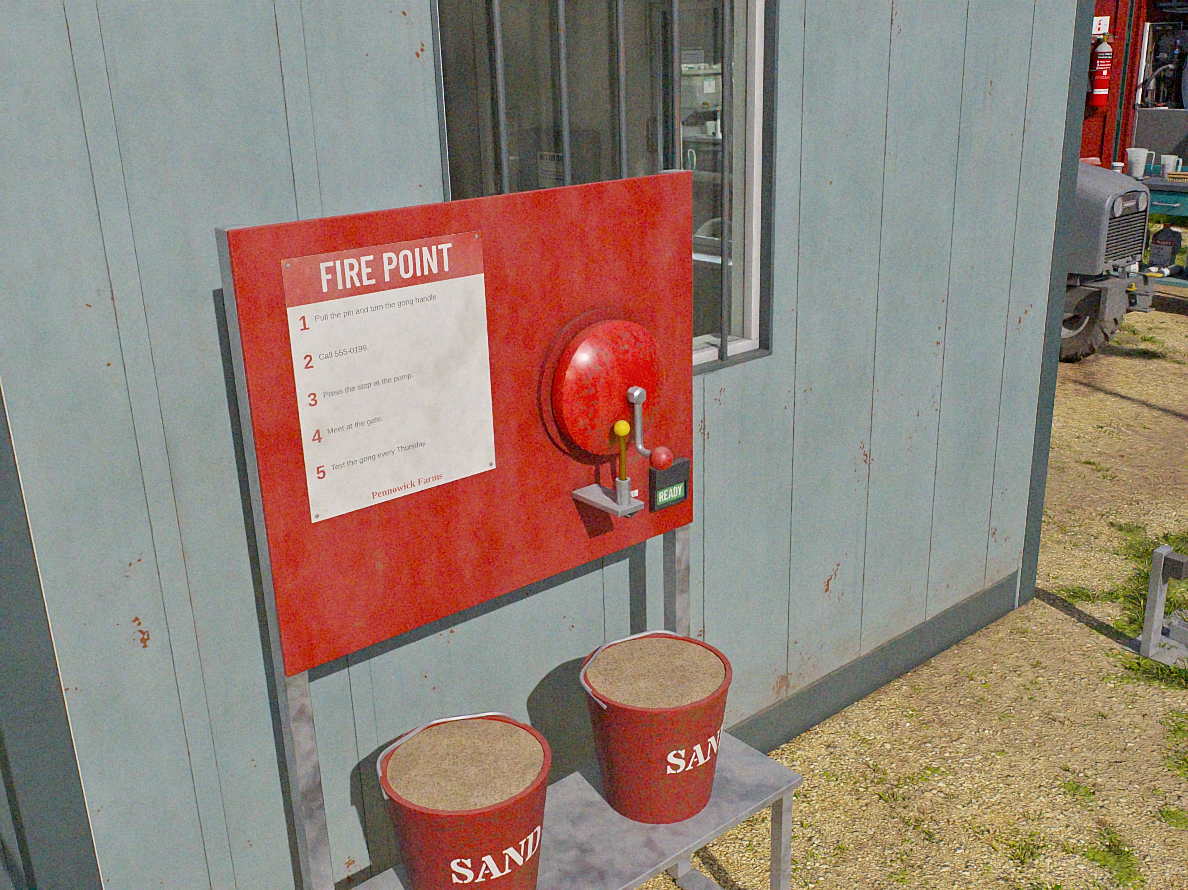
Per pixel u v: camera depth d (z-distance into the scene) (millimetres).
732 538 2743
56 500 1713
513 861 1830
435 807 1769
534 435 2002
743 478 2718
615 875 1994
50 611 1745
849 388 2903
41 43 1561
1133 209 5613
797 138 2567
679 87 2320
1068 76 3221
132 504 1788
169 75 1677
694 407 2553
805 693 3083
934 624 3435
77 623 1776
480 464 1938
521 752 1895
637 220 2040
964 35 2872
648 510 2229
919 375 3089
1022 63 3063
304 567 1768
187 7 1671
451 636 2258
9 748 1747
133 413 1754
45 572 1727
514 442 1977
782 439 2778
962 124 2949
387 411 1797
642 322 2104
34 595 1718
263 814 2073
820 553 2986
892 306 2940
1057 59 3166
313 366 1697
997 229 3169
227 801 2019
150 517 1809
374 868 2265
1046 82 3157
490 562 2004
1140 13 10884
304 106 1816
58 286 1646
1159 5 11059
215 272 1788
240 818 2044
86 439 1720
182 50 1681
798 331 2719
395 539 1864
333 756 2143
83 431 1715
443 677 2269
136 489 1787
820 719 3159
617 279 2042
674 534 2314
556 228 1929
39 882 1826
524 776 1835
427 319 1805
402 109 1929
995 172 3099
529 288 1921
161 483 1808
